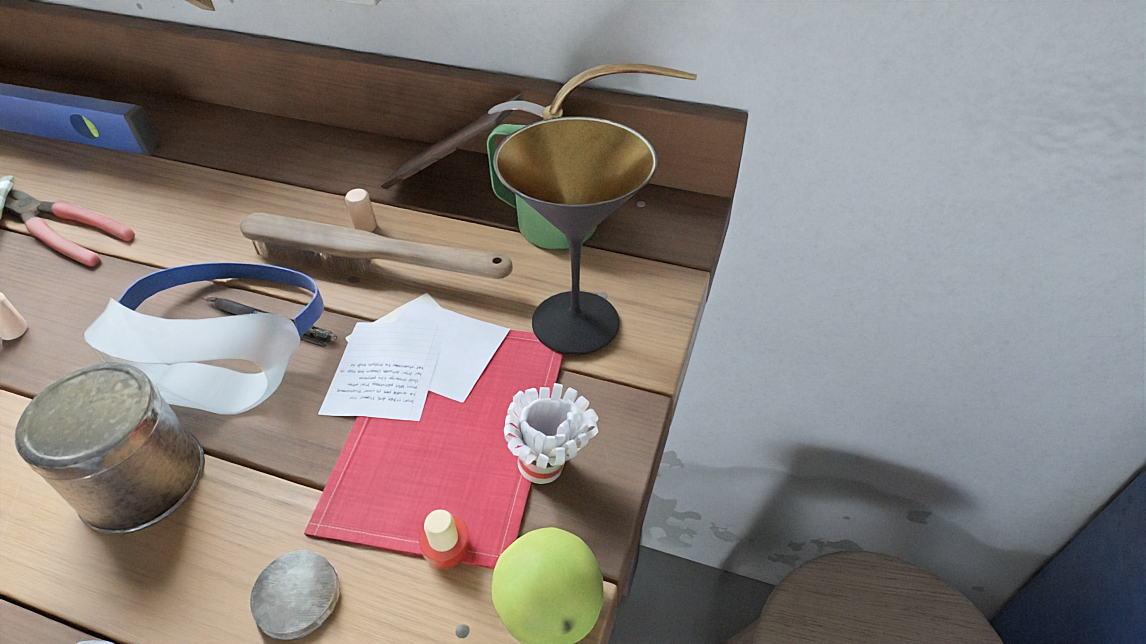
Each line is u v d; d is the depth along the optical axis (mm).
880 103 664
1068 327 767
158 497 517
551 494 535
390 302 670
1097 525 931
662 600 1354
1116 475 893
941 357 851
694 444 1132
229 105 899
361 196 710
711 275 701
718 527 1283
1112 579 871
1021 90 618
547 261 702
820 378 940
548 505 529
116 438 475
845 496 1101
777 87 685
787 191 760
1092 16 563
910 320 827
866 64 644
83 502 493
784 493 1147
